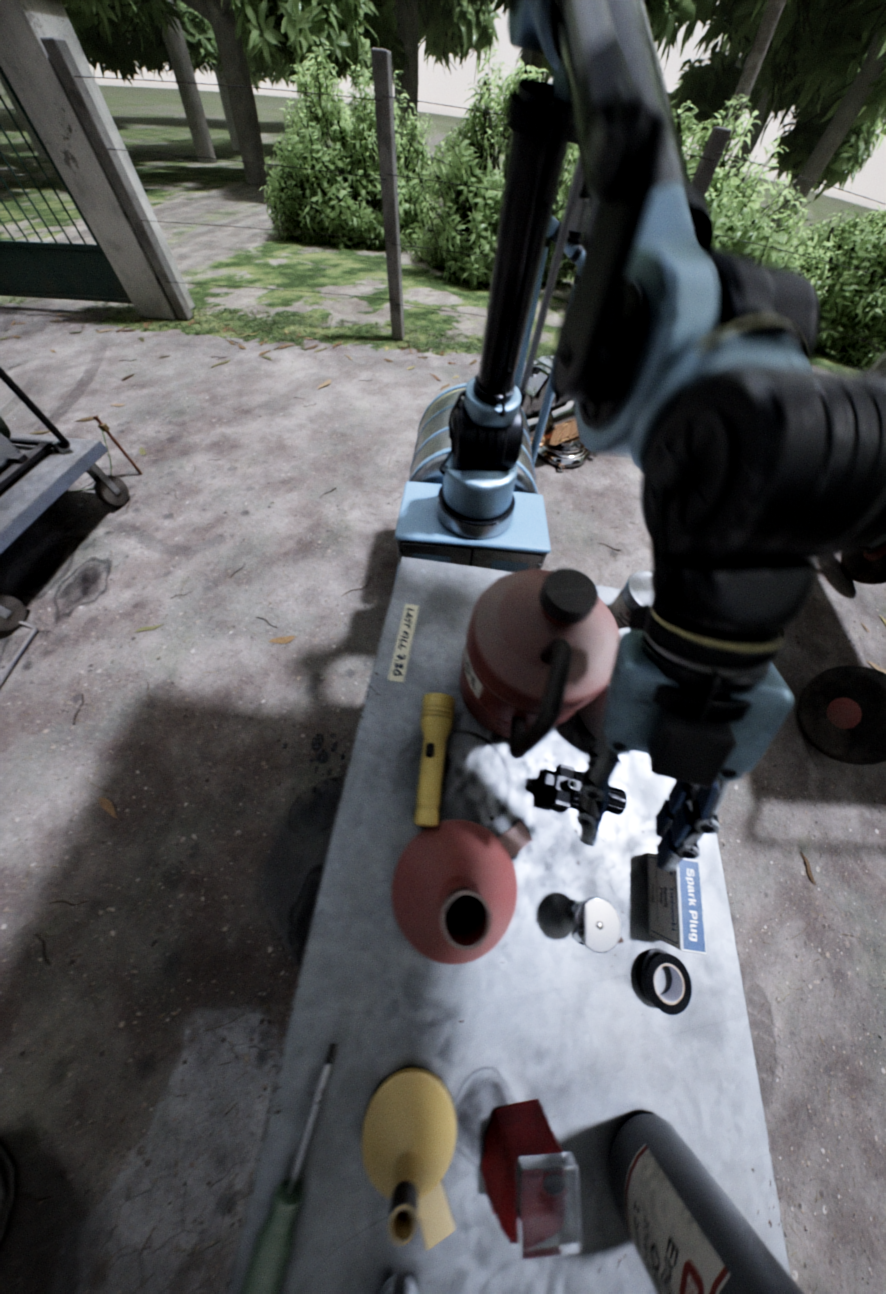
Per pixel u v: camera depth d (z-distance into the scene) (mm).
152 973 805
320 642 1325
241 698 1189
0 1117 645
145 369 2267
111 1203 607
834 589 1758
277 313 2929
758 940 955
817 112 8021
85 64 1752
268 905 907
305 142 3574
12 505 1156
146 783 1023
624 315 155
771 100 7771
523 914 369
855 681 1129
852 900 1023
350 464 1877
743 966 921
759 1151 282
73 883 876
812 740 1249
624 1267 242
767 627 139
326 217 4004
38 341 2409
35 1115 655
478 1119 284
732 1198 266
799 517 108
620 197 114
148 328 2609
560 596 292
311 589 1442
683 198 142
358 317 3020
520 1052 310
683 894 339
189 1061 732
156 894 888
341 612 1399
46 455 1307
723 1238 189
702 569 136
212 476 1747
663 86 169
